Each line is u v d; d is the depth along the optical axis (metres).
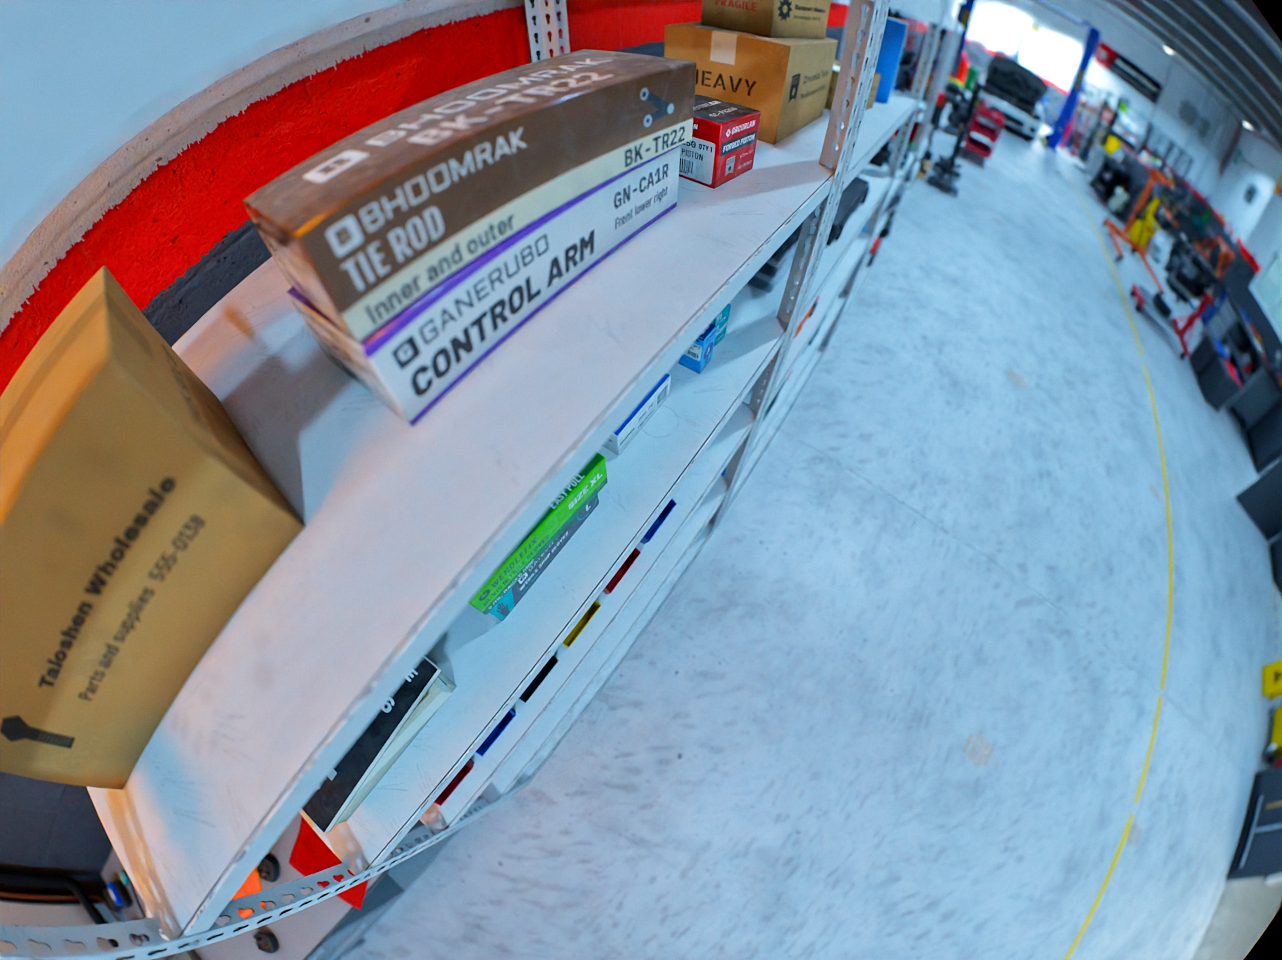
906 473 1.968
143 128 0.239
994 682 1.454
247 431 0.350
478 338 0.353
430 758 0.506
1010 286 2.792
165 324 0.452
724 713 1.510
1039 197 4.043
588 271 0.427
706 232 0.464
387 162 0.224
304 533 0.298
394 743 0.455
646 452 0.727
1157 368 2.441
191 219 0.409
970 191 3.717
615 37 0.824
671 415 0.761
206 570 0.229
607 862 1.251
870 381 2.248
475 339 0.350
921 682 1.500
